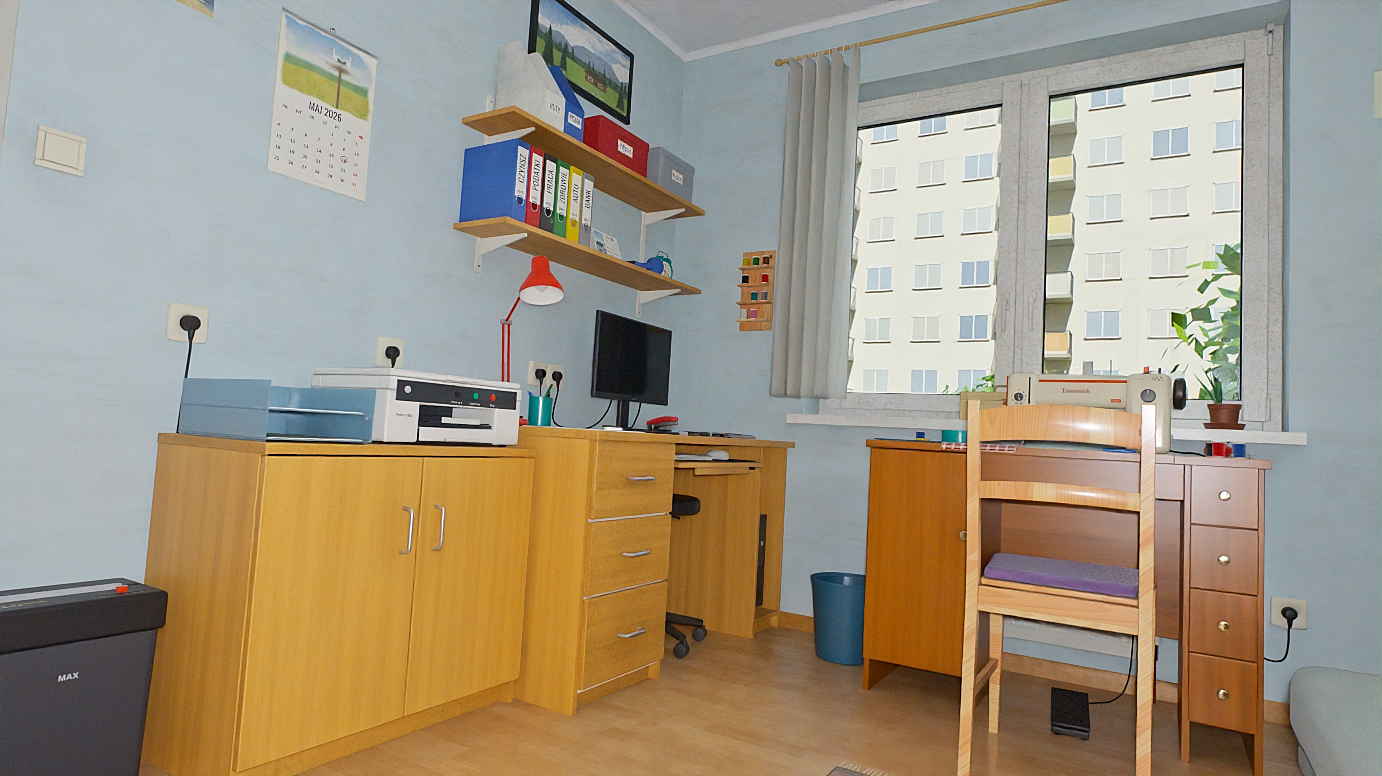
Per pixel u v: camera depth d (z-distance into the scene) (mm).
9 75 1490
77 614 1409
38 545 1549
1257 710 1851
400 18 2265
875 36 3126
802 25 3277
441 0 2393
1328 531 2257
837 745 1910
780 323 3166
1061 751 1955
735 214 3395
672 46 3500
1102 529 2418
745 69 3433
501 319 2471
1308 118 2367
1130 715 2262
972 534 1798
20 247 1518
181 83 1763
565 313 2910
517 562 2070
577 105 2632
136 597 1492
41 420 1550
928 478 2296
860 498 2993
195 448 1618
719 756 1804
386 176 2231
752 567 2912
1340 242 2301
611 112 3104
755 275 3301
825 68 3088
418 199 2328
